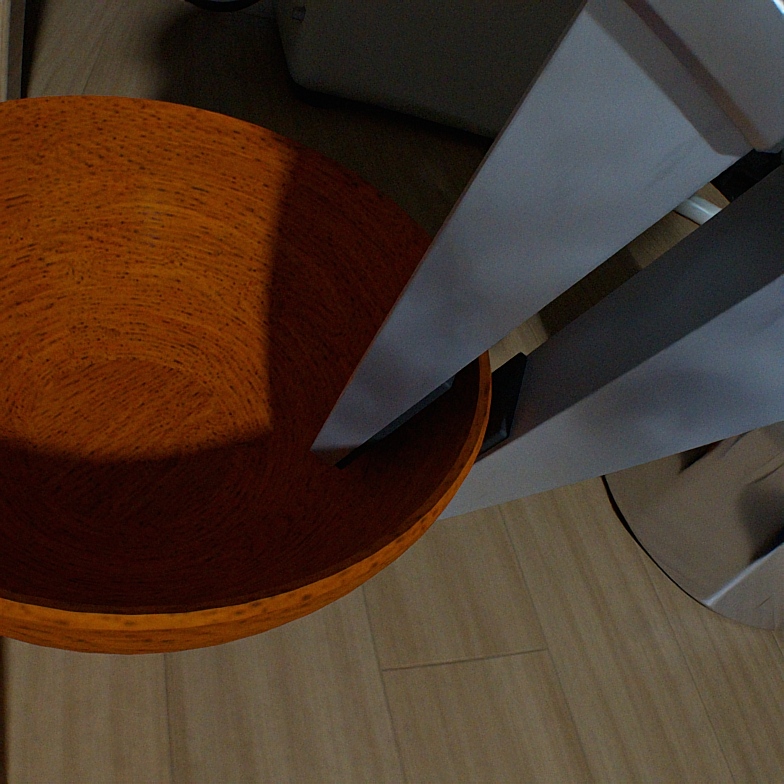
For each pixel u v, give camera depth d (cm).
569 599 14.9
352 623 12.5
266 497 12.2
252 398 14.0
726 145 5.8
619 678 13.8
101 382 13.1
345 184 13.7
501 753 11.7
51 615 5.6
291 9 27.8
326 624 12.3
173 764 9.5
